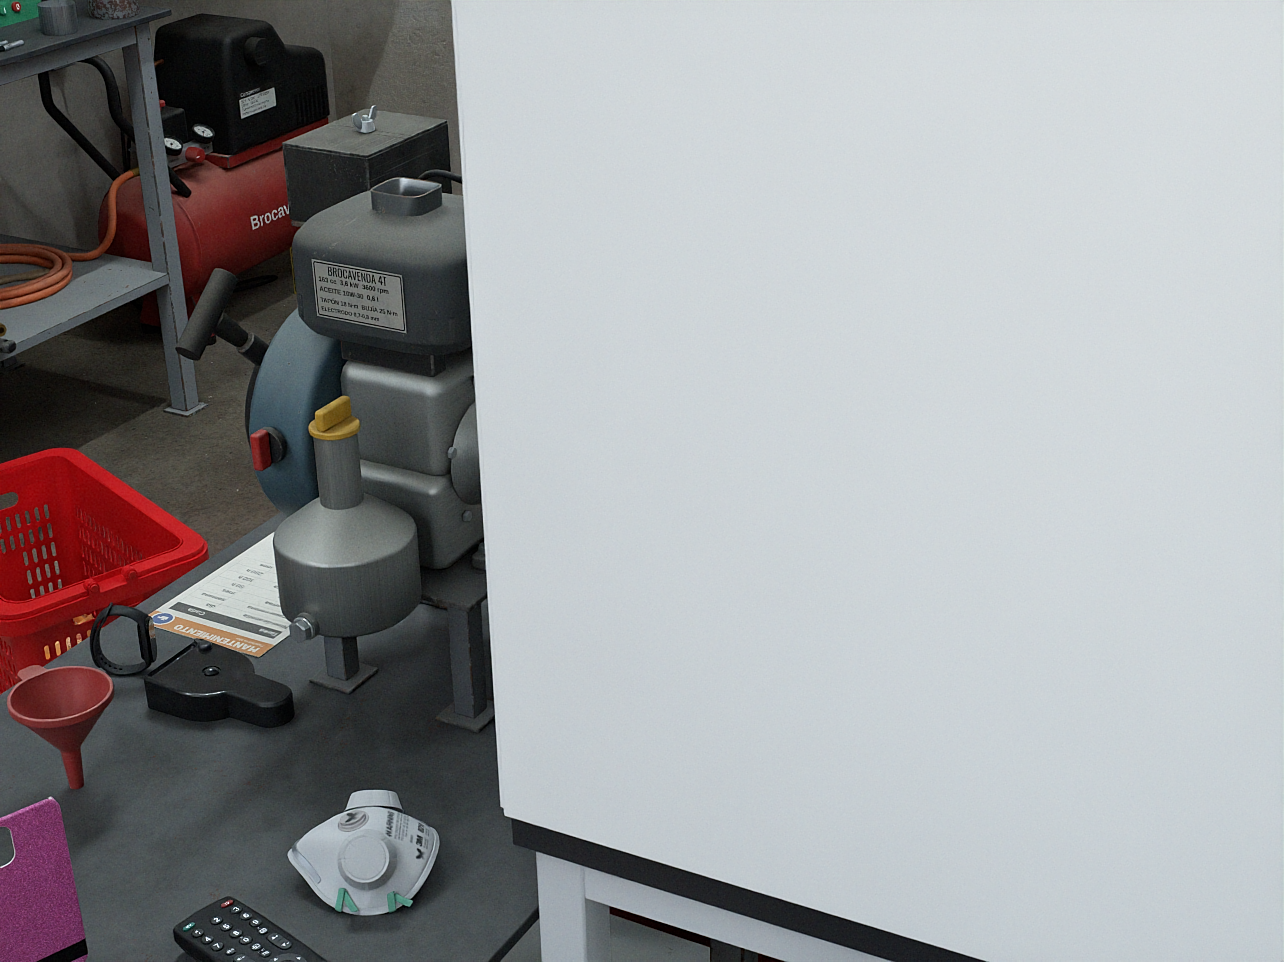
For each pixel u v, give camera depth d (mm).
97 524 2917
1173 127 763
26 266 3762
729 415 916
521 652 1041
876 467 890
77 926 1396
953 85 798
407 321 1549
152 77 3564
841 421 889
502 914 1459
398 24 4848
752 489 927
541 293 938
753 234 870
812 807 991
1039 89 782
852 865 995
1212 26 740
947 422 864
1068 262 806
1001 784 931
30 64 3294
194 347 1617
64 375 4039
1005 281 823
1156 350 804
